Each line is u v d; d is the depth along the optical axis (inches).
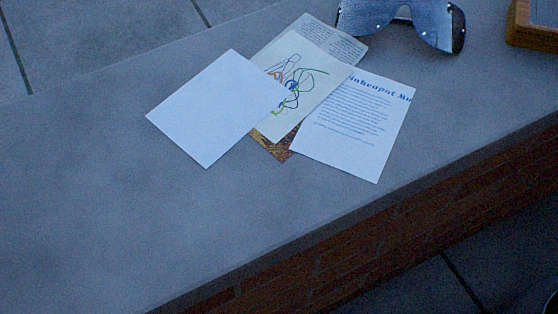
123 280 19.10
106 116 22.65
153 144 21.96
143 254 19.59
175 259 19.50
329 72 23.74
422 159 21.64
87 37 54.44
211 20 55.67
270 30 25.12
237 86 23.39
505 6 25.95
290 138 22.10
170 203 20.63
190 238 19.91
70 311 18.55
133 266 19.36
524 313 34.02
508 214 43.82
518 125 22.50
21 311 18.54
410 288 41.56
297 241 20.10
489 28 25.22
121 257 19.53
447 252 43.04
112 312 18.53
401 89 23.38
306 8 25.84
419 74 23.83
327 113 22.70
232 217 20.34
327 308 38.90
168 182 21.08
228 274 19.41
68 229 20.07
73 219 20.28
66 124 22.44
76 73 52.11
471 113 22.78
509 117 22.68
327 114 22.68
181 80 23.63
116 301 18.73
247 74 23.71
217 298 24.91
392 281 41.83
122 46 53.85
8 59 52.96
